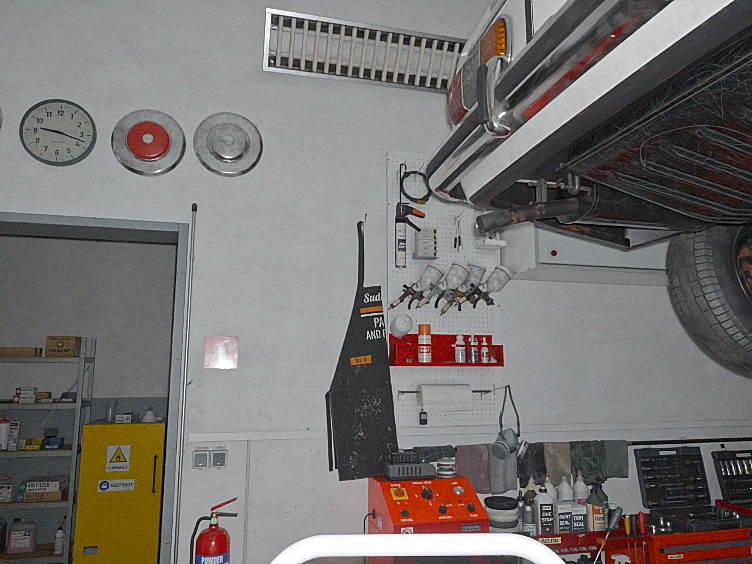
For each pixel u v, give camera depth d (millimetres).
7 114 2609
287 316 2790
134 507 4394
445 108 3193
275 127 2924
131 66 2786
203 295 2705
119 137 2698
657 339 3313
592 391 3153
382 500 2493
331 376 2800
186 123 2811
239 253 2779
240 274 2764
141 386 5011
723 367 3401
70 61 2716
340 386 2724
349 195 2969
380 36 2982
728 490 3213
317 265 2868
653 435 3207
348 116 3036
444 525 2383
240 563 2566
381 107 3094
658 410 3241
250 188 2842
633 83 976
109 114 2724
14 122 2611
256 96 2924
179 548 2513
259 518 2615
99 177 2668
